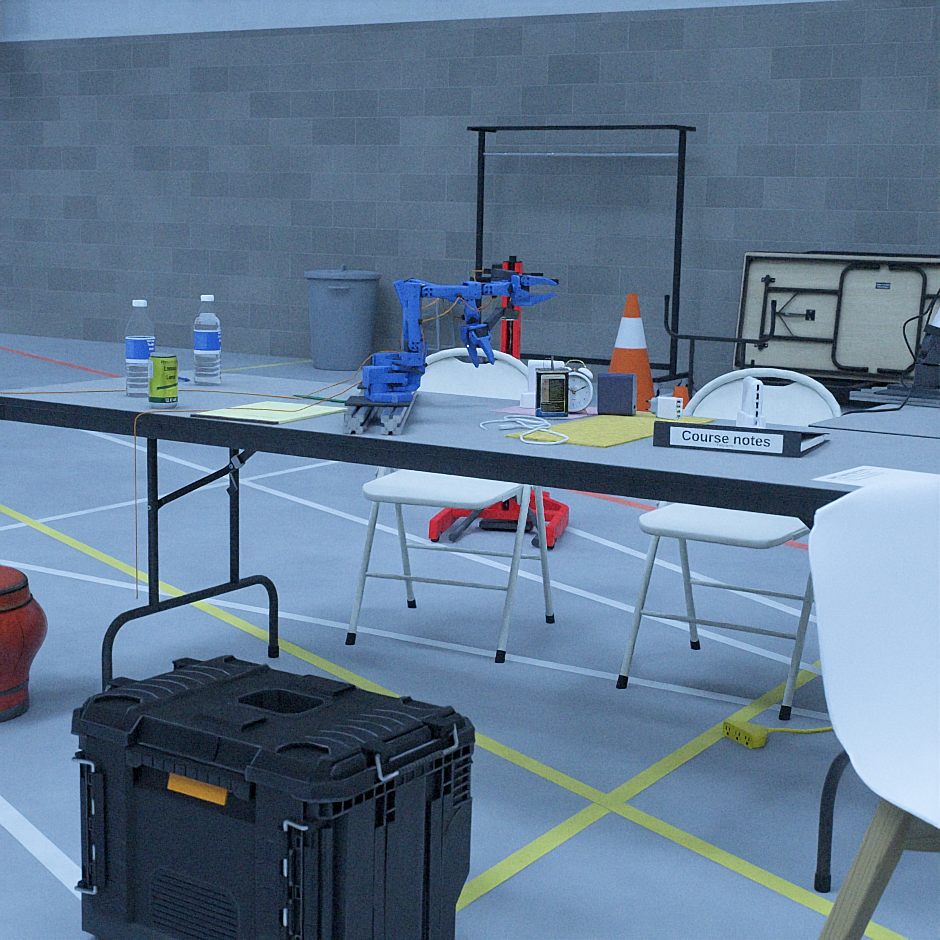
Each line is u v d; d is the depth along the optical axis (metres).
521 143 11.444
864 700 2.287
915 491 2.355
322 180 12.392
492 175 11.600
